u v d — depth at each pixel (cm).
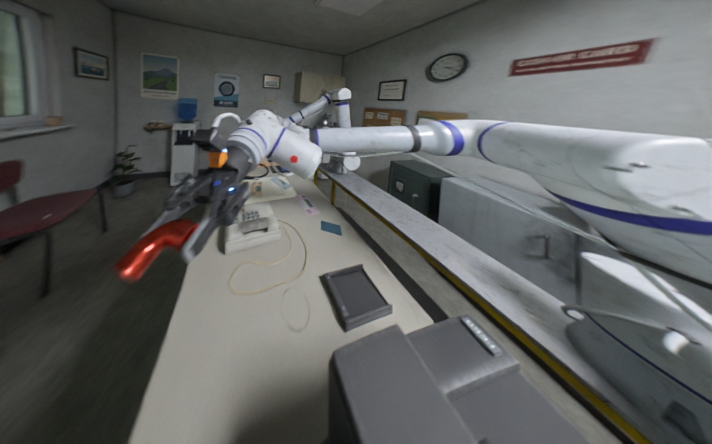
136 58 243.1
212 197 24.3
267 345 36.8
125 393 89.2
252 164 35.1
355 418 19.7
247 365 34.7
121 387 90.5
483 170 153.3
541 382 109.9
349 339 38.8
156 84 252.5
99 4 214.0
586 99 121.2
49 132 167.4
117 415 85.5
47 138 166.5
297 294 44.8
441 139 47.8
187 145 241.3
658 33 111.2
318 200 85.5
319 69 332.6
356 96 304.5
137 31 241.1
